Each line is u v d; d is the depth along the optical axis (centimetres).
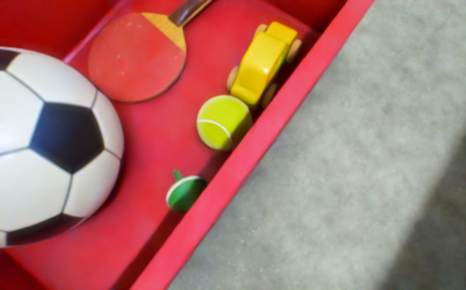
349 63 40.3
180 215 35.2
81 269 33.8
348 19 14.2
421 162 36.5
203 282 33.6
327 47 13.9
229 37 41.3
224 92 39.1
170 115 38.5
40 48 37.2
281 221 35.1
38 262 34.2
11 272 31.9
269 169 36.8
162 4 43.0
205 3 41.0
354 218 35.0
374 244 34.2
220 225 35.2
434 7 42.3
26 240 24.4
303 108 38.8
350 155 37.0
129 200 35.8
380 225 34.7
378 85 39.3
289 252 34.2
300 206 35.5
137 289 11.4
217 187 12.3
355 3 14.5
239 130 31.9
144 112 38.7
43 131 21.6
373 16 42.1
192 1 40.4
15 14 32.7
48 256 34.3
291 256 34.1
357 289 33.0
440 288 32.8
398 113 38.3
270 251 34.3
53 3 35.4
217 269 33.9
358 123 38.0
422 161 36.6
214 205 12.1
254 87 34.6
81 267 33.9
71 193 23.8
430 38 41.0
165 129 38.0
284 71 39.7
